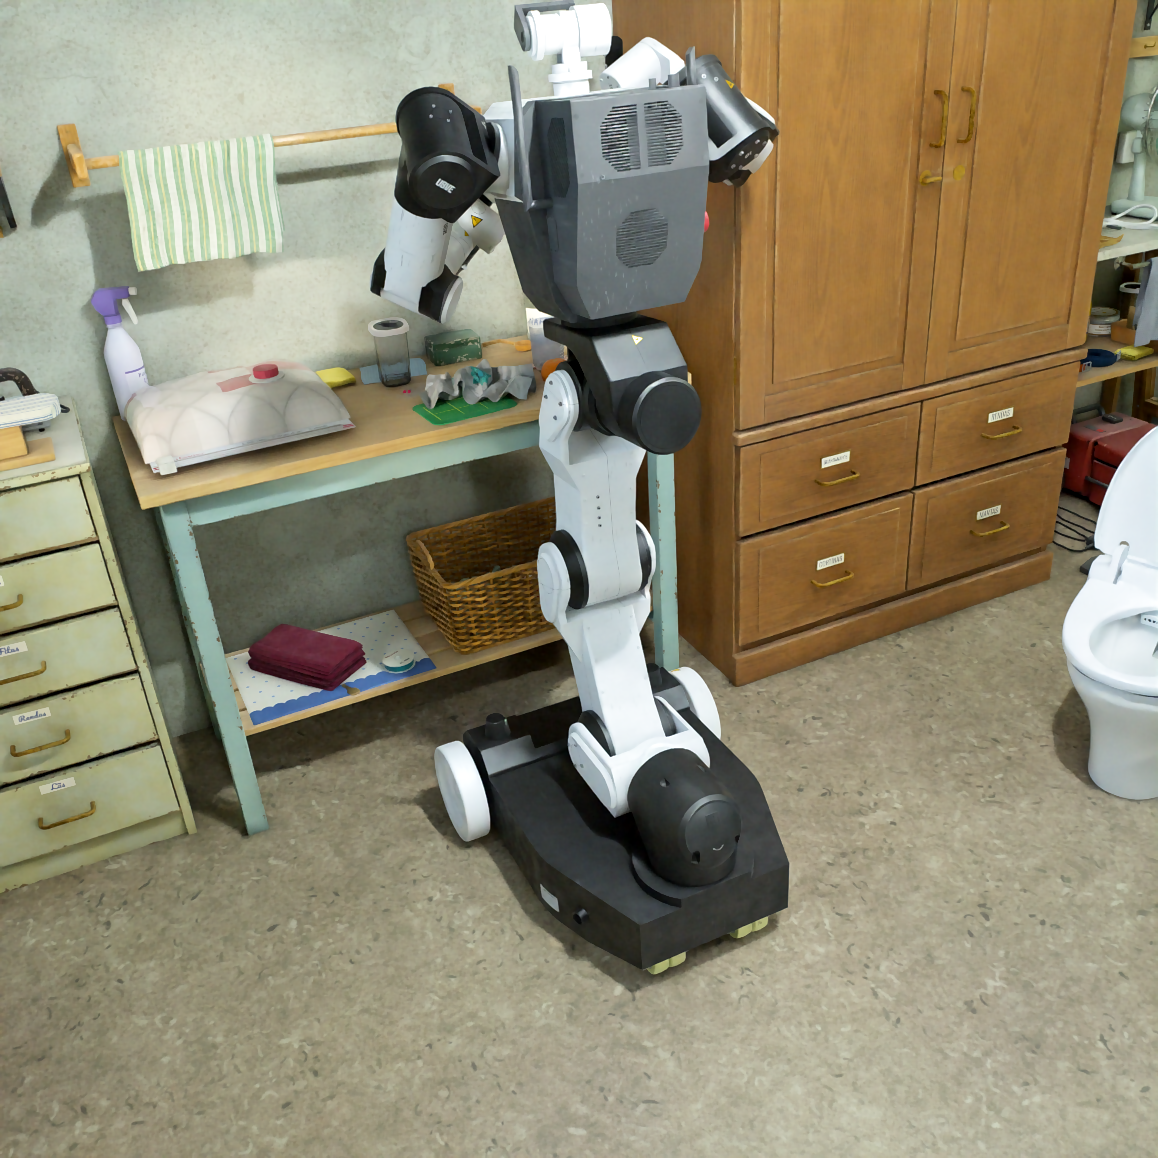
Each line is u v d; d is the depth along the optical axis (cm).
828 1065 177.9
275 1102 178.1
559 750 224.4
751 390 236.1
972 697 261.5
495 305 257.7
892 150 227.2
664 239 154.7
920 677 269.9
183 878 224.3
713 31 209.6
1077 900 204.9
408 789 244.6
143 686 217.6
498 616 247.3
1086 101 244.0
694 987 192.9
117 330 219.0
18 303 214.8
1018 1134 165.7
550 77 158.6
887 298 242.2
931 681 268.2
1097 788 231.3
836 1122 169.2
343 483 212.0
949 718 255.0
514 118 147.0
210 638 212.0
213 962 204.5
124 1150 172.3
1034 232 253.0
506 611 247.5
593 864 196.7
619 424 162.0
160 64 208.9
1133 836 218.5
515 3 232.3
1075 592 300.1
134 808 225.3
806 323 235.5
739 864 191.7
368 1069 182.5
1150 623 224.5
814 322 236.3
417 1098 177.2
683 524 274.6
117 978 202.6
